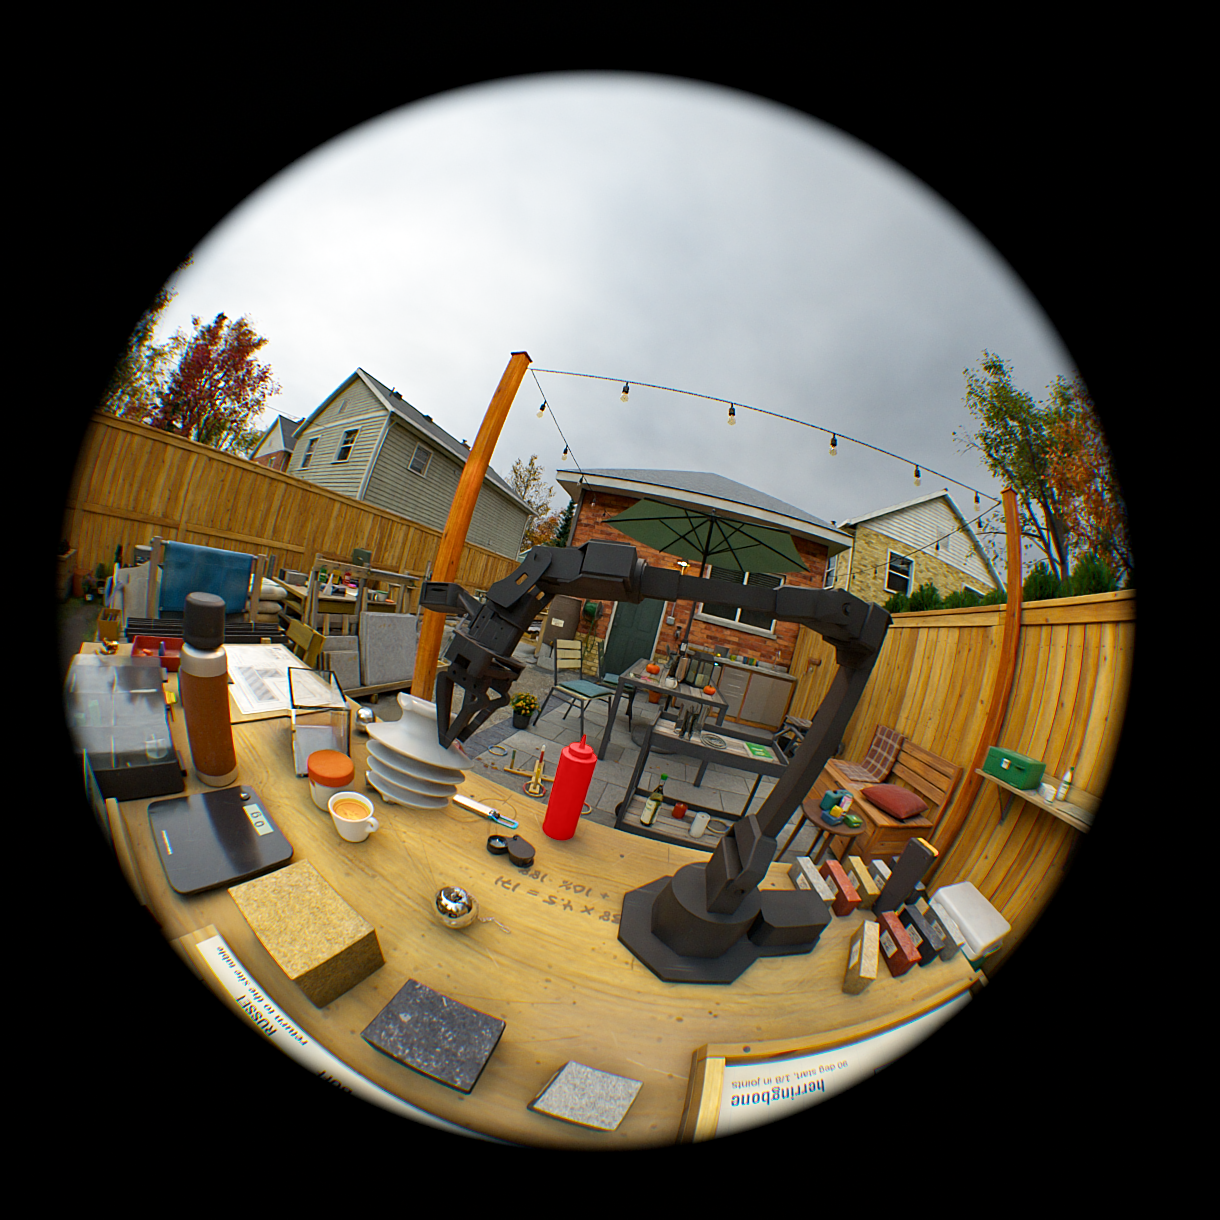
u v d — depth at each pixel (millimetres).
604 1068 87
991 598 1804
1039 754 437
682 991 193
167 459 1296
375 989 114
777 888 382
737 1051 83
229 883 110
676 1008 168
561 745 2802
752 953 238
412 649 2888
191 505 1916
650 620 5944
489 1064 73
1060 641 449
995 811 609
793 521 4952
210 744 216
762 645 5387
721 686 4962
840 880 337
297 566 4051
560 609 5630
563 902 332
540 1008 158
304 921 113
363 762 489
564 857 429
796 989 163
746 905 271
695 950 243
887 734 1977
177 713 252
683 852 489
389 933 193
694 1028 135
